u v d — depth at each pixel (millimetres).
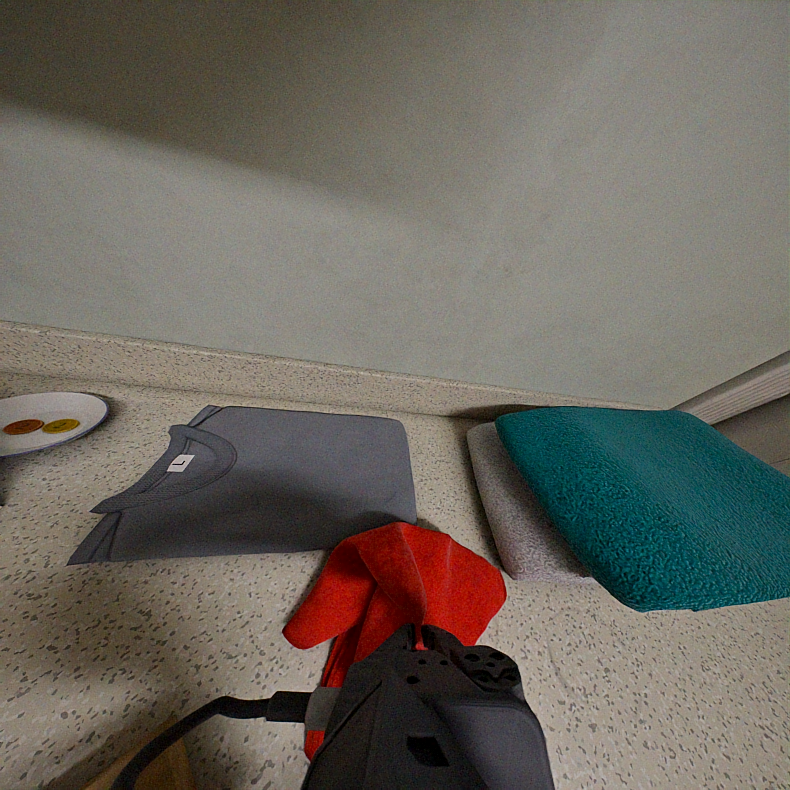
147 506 210
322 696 89
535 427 271
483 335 294
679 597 150
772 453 400
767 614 256
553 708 171
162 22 125
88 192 177
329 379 326
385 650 117
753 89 148
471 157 168
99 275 224
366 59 135
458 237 208
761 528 200
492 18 126
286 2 121
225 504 222
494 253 219
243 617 175
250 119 151
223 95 144
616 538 179
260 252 213
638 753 163
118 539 186
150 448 260
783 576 165
